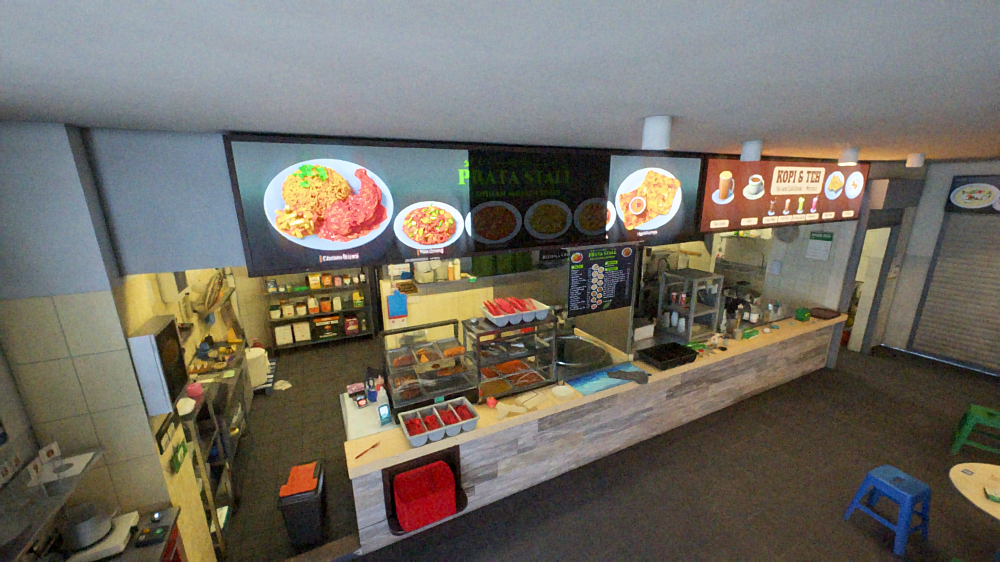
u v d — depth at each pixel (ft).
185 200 6.341
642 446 12.572
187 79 3.216
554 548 9.058
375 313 21.297
